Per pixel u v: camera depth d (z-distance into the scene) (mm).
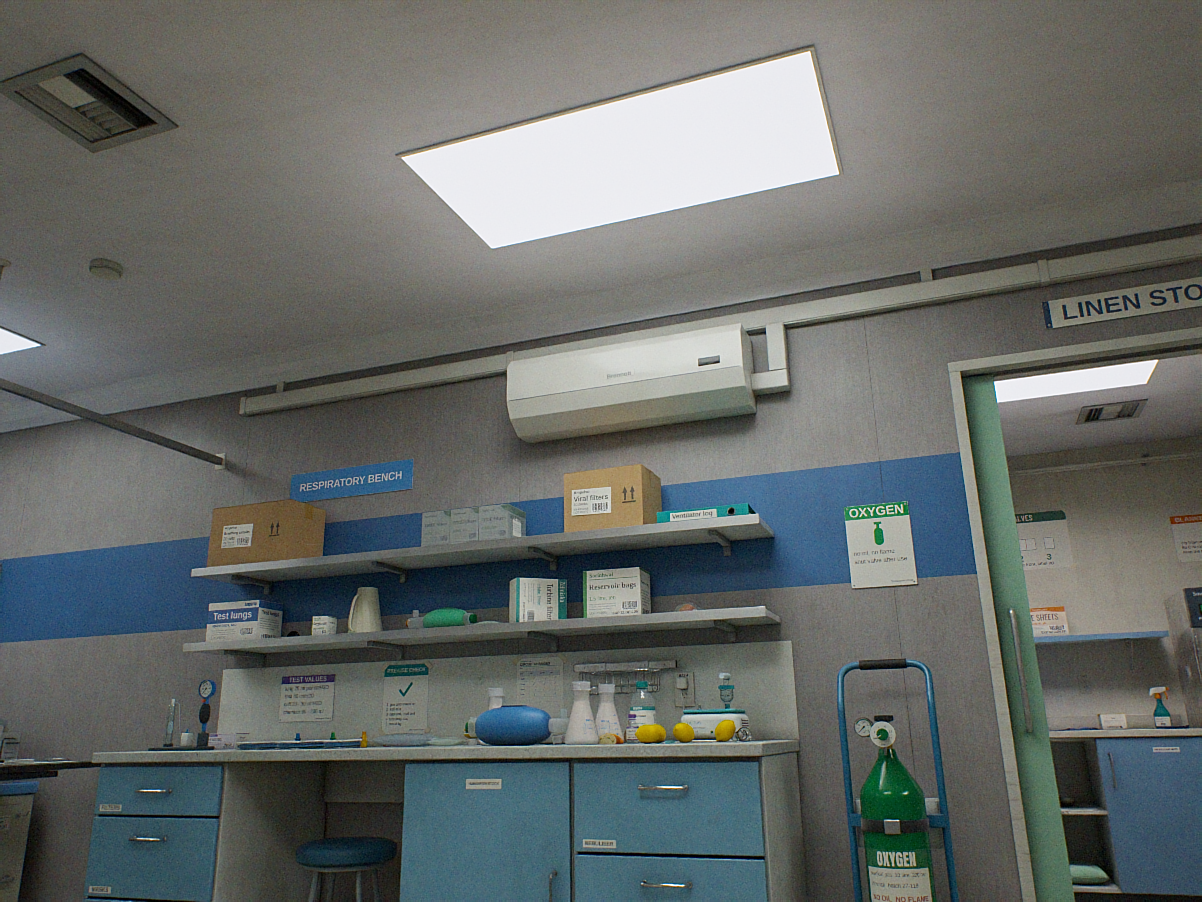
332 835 3563
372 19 2267
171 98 2532
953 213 3173
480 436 3817
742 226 3229
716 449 3436
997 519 3076
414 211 3098
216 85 2485
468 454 3814
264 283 3567
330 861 3003
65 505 4562
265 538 3754
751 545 3291
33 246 3270
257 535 3772
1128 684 5470
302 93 2522
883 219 3202
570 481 3343
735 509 3068
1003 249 3245
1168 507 5647
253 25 2279
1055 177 2976
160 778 3205
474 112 2612
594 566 3481
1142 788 4801
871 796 2560
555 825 2672
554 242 3310
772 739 3081
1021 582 2999
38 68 2406
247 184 2930
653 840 2563
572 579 3499
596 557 3488
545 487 3646
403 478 3889
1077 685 5561
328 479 4027
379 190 2976
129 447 4514
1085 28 2342
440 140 2732
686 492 3432
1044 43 2390
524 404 3548
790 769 2900
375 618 3597
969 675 2929
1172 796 4746
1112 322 3064
